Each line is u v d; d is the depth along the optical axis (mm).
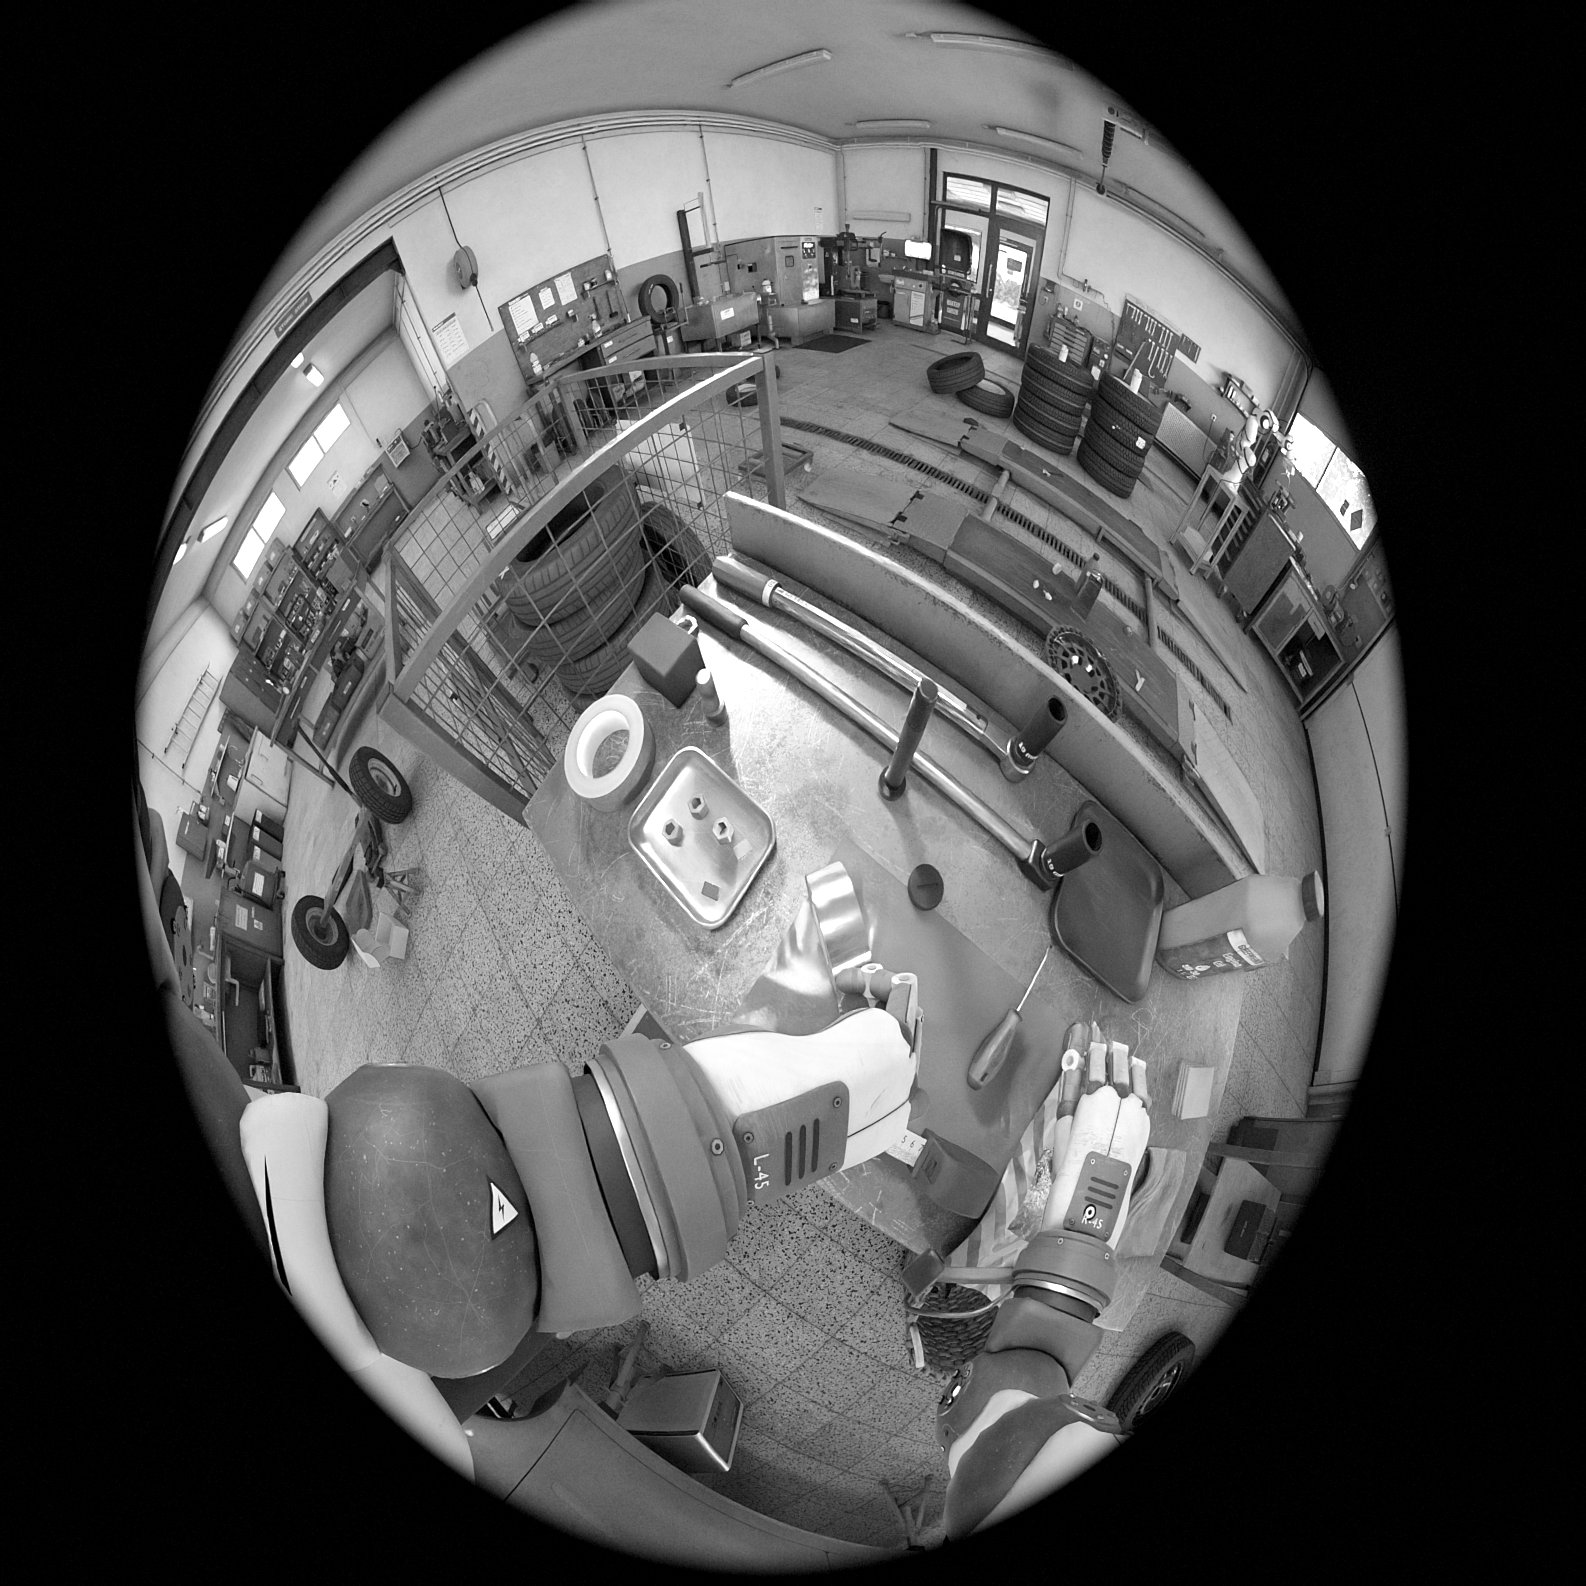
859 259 4152
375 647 2051
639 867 383
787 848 374
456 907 1288
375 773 1328
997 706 395
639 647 425
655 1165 59
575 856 396
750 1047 98
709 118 1332
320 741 1695
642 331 2739
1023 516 1855
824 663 455
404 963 1191
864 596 445
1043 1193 188
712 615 480
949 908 330
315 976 1147
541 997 1123
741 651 477
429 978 1160
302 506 2094
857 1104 95
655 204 2002
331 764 1981
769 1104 87
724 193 2345
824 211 3360
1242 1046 503
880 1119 99
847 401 2685
